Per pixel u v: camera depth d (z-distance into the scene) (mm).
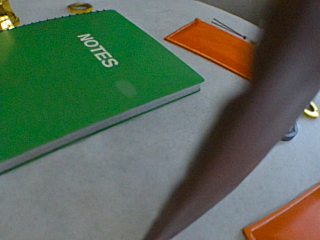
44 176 111
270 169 147
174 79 170
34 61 153
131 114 147
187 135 152
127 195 115
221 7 1458
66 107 130
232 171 50
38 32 181
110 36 196
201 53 228
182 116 163
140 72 167
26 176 108
